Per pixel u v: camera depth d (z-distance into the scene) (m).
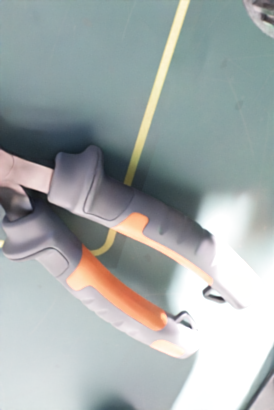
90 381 0.282
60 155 0.187
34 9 0.166
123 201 0.195
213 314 0.275
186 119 0.206
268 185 0.235
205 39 0.188
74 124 0.194
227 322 0.283
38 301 0.239
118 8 0.174
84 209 0.190
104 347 0.268
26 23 0.168
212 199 0.231
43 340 0.254
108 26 0.176
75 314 0.250
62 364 0.268
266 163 0.228
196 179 0.223
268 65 0.201
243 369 0.314
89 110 0.193
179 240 0.207
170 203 0.227
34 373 0.267
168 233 0.204
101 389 0.289
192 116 0.205
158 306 0.261
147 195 0.204
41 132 0.193
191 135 0.210
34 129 0.191
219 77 0.199
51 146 0.197
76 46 0.178
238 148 0.220
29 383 0.271
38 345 0.256
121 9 0.174
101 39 0.179
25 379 0.268
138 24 0.179
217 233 0.243
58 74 0.182
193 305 0.267
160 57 0.188
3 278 0.226
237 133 0.215
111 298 0.216
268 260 0.263
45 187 0.190
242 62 0.197
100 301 0.215
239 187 0.231
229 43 0.192
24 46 0.173
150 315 0.228
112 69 0.186
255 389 0.333
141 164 0.212
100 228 0.224
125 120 0.199
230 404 0.335
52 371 0.270
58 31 0.173
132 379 0.290
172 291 0.257
